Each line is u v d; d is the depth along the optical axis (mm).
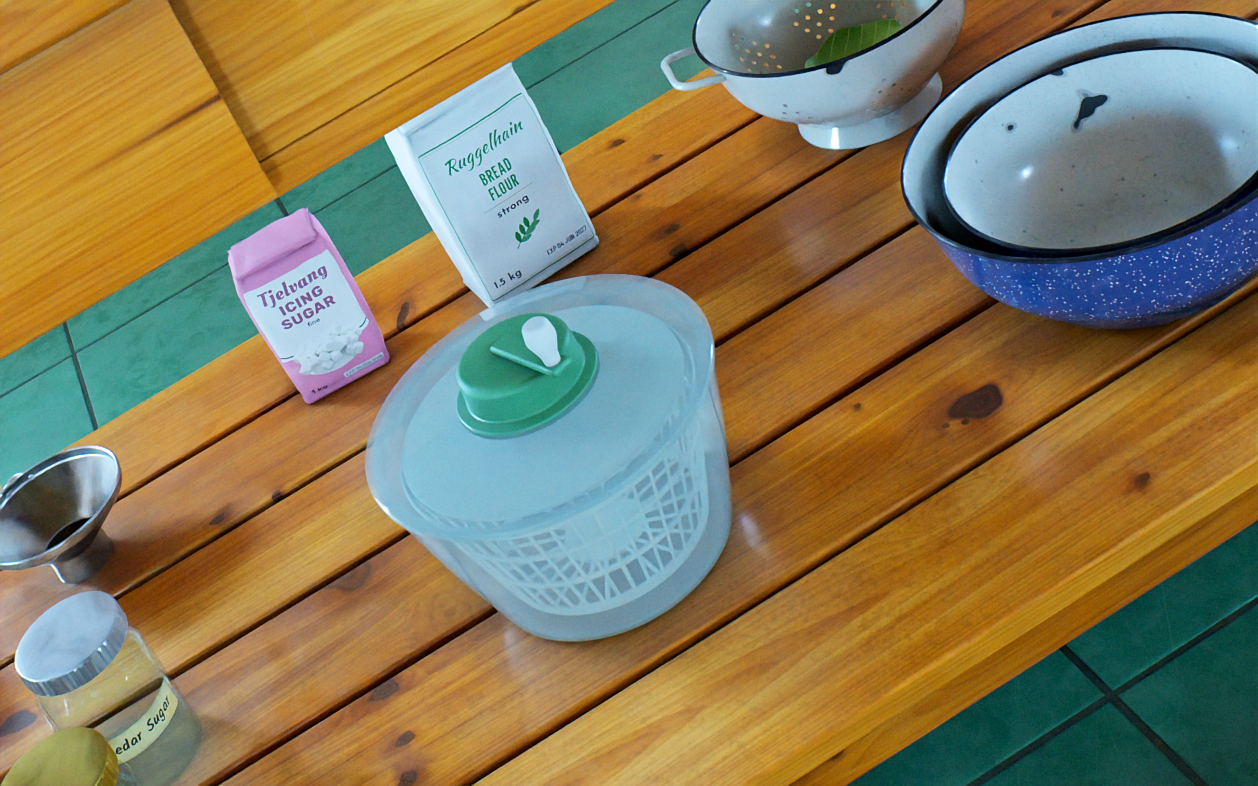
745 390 1477
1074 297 1288
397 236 2348
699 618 1300
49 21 857
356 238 2387
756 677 1236
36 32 857
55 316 938
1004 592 1207
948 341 1424
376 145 2573
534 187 1688
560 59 2552
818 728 1181
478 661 1357
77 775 1241
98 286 940
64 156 916
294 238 1669
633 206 1762
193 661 1496
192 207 942
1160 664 1378
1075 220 1459
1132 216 1441
